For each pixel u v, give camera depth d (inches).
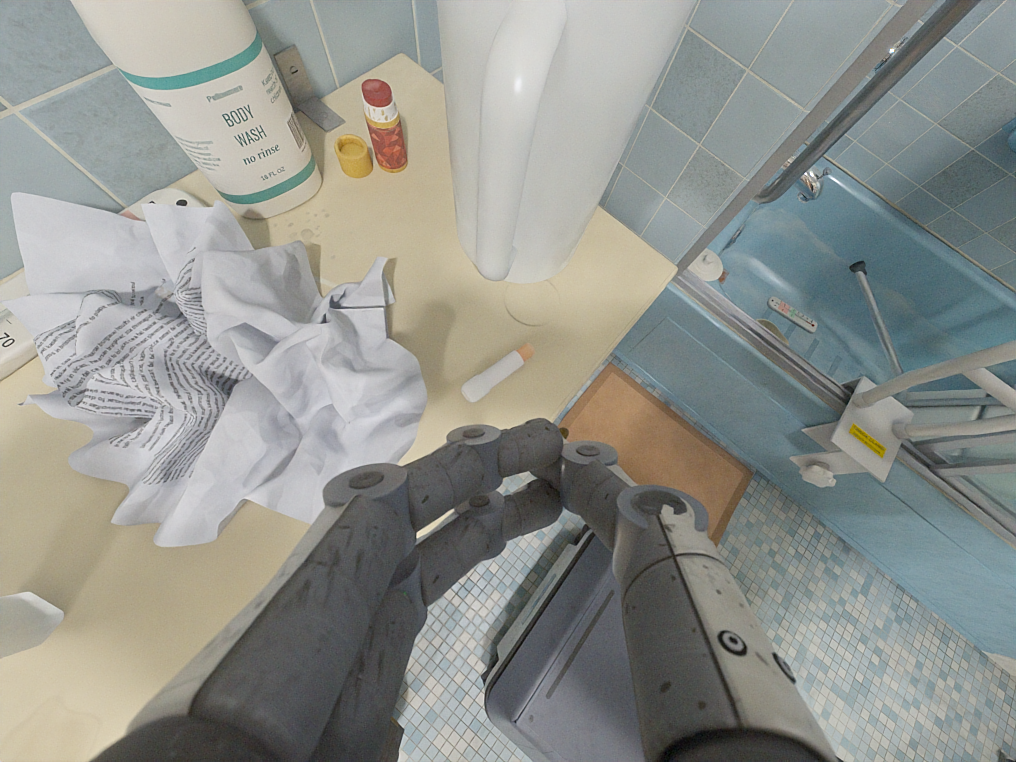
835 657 41.59
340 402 9.07
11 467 8.91
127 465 8.83
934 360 48.16
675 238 30.25
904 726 40.57
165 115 8.49
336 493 2.87
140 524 8.94
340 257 11.71
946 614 43.63
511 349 11.65
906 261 43.17
